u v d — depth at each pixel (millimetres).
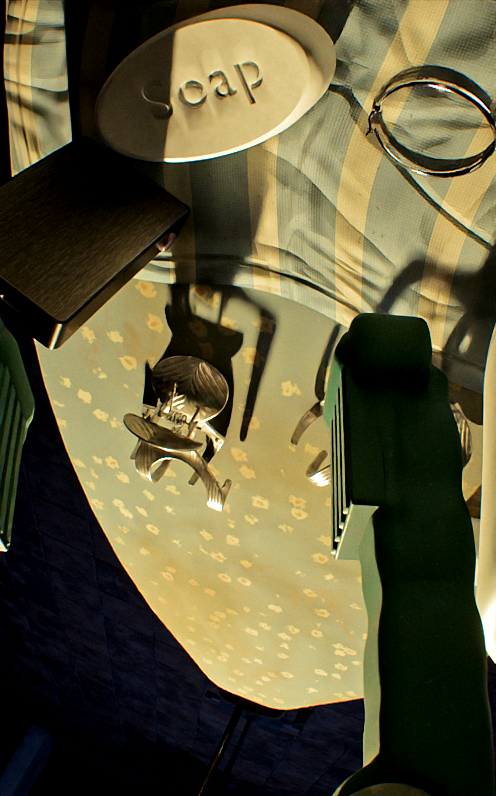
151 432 323
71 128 283
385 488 111
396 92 225
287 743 3125
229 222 287
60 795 7380
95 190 266
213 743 3554
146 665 3049
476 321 274
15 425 131
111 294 255
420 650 93
